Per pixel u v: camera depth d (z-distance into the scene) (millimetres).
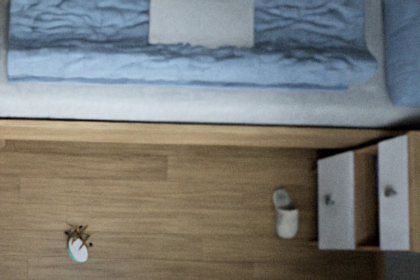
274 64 1264
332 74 1273
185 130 1491
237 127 1491
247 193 1881
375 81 1404
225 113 1437
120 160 1888
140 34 1303
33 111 1463
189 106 1414
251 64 1266
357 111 1414
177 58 1259
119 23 1312
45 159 1888
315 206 1879
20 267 1862
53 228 1871
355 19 1316
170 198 1879
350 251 1868
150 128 1490
